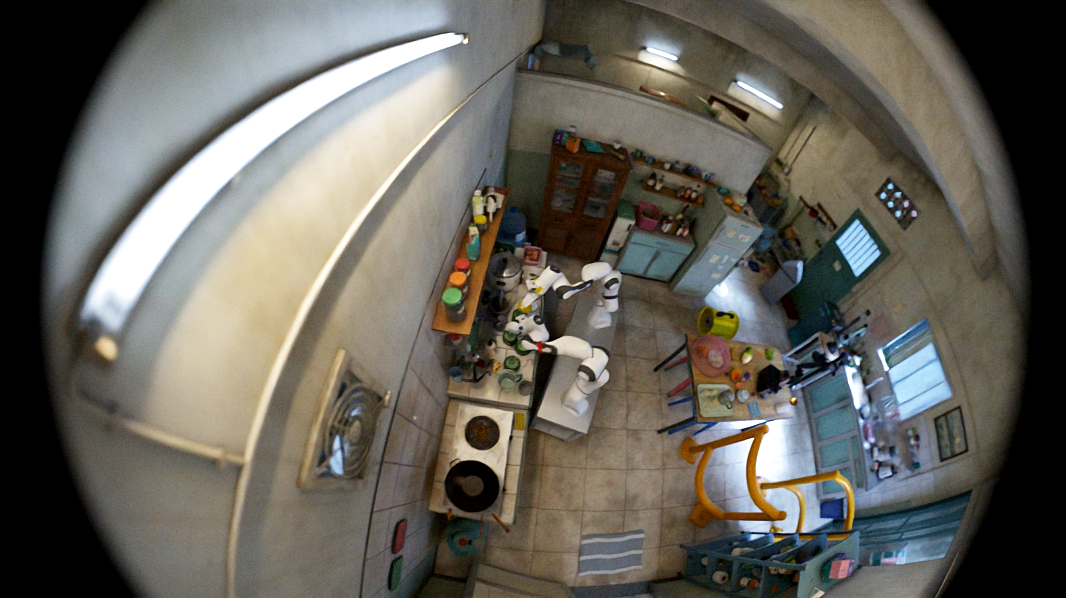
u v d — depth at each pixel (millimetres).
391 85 540
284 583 266
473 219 1763
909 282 1595
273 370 366
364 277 677
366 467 703
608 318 2402
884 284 2021
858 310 2471
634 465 2368
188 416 180
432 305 1293
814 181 3297
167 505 100
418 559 1231
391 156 668
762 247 2931
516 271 2141
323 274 489
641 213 2884
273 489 331
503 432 1747
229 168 178
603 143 2578
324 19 243
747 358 2196
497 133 2023
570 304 3296
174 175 127
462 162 1337
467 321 1360
